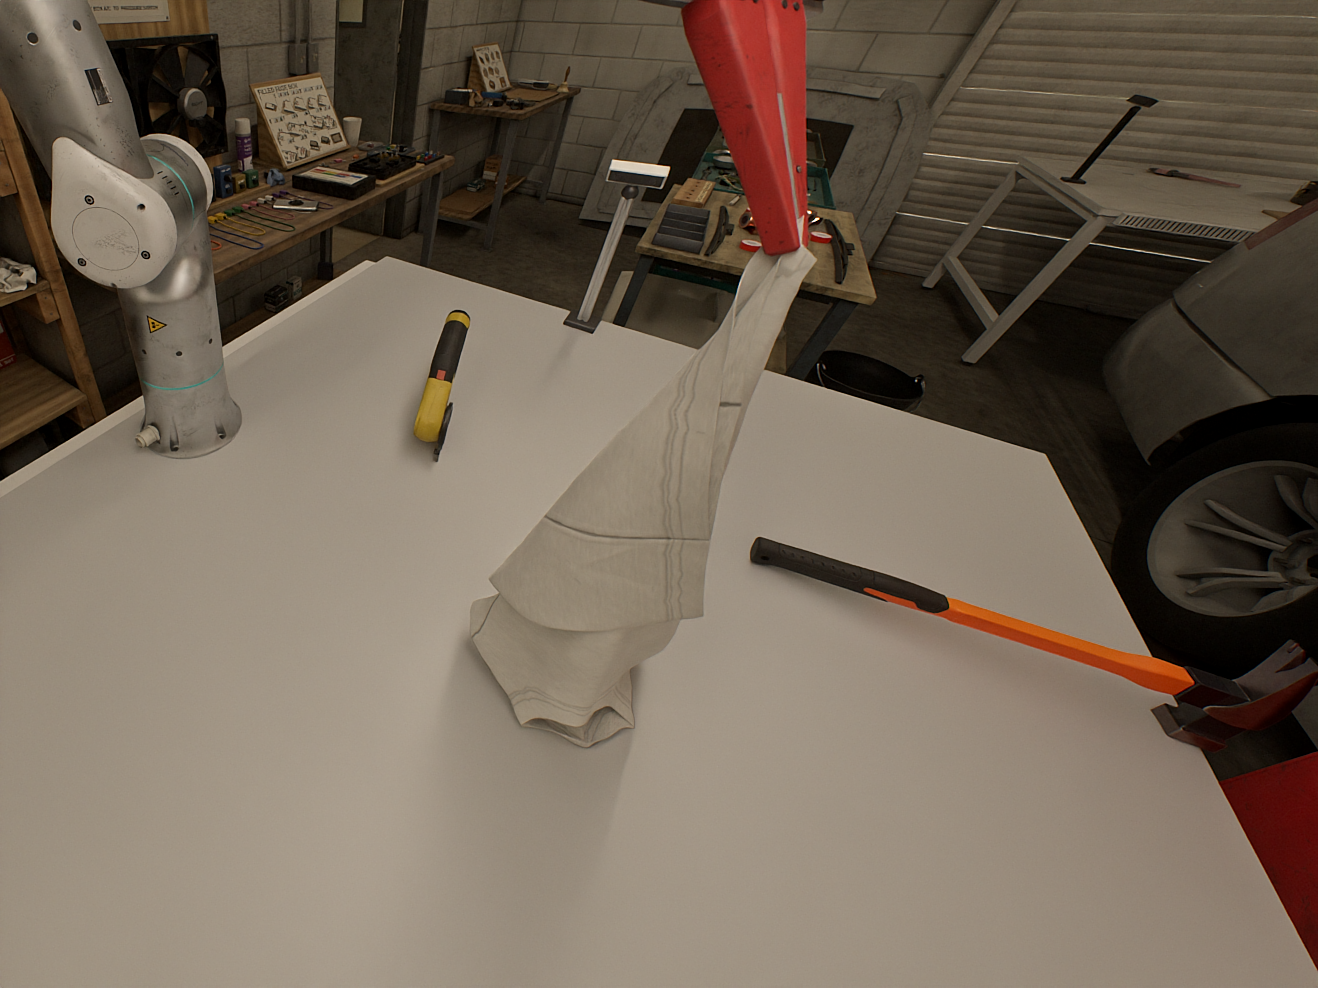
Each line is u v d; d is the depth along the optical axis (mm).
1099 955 370
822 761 463
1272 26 2256
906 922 383
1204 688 452
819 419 836
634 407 858
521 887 397
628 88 3743
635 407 858
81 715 489
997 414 2176
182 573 610
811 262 244
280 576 607
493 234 3487
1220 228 1874
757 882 399
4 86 449
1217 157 2473
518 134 4328
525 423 825
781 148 242
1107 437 2065
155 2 1491
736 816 431
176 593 589
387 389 894
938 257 3164
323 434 803
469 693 506
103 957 367
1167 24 2396
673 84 3511
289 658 532
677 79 3490
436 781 450
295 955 368
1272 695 430
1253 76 2333
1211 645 1249
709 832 423
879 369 2110
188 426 743
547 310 1120
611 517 350
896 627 561
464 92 3200
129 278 529
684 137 3571
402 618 567
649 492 329
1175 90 2460
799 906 389
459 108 3185
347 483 723
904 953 370
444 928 379
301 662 529
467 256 3460
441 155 2162
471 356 977
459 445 784
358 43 3147
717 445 300
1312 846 455
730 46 236
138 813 431
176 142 611
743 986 357
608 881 399
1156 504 1501
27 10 412
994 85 2762
